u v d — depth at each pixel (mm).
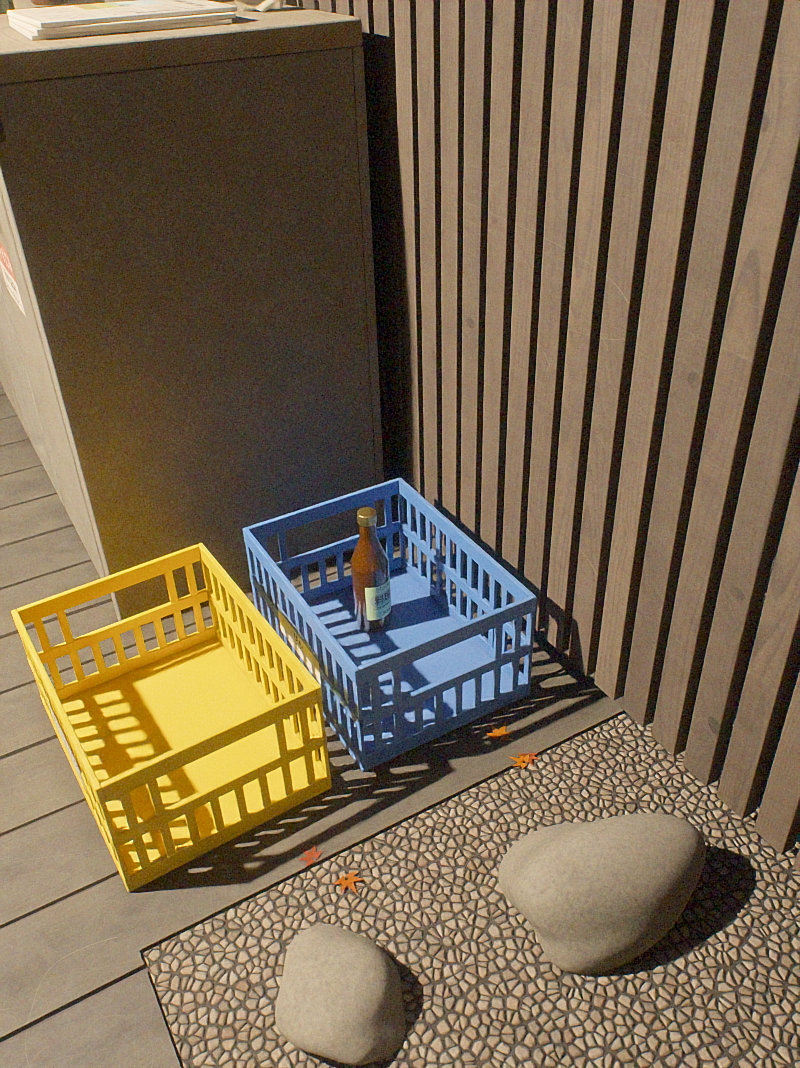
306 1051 995
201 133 1276
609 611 1305
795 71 805
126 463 1461
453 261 1380
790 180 842
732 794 1189
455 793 1307
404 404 1690
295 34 1275
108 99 1199
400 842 1237
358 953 1048
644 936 1070
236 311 1429
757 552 1018
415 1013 1049
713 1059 999
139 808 1287
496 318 1324
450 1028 1034
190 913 1160
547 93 1099
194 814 1185
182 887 1191
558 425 1293
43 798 1320
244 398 1510
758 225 886
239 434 1539
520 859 1128
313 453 1633
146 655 1519
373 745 1368
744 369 955
